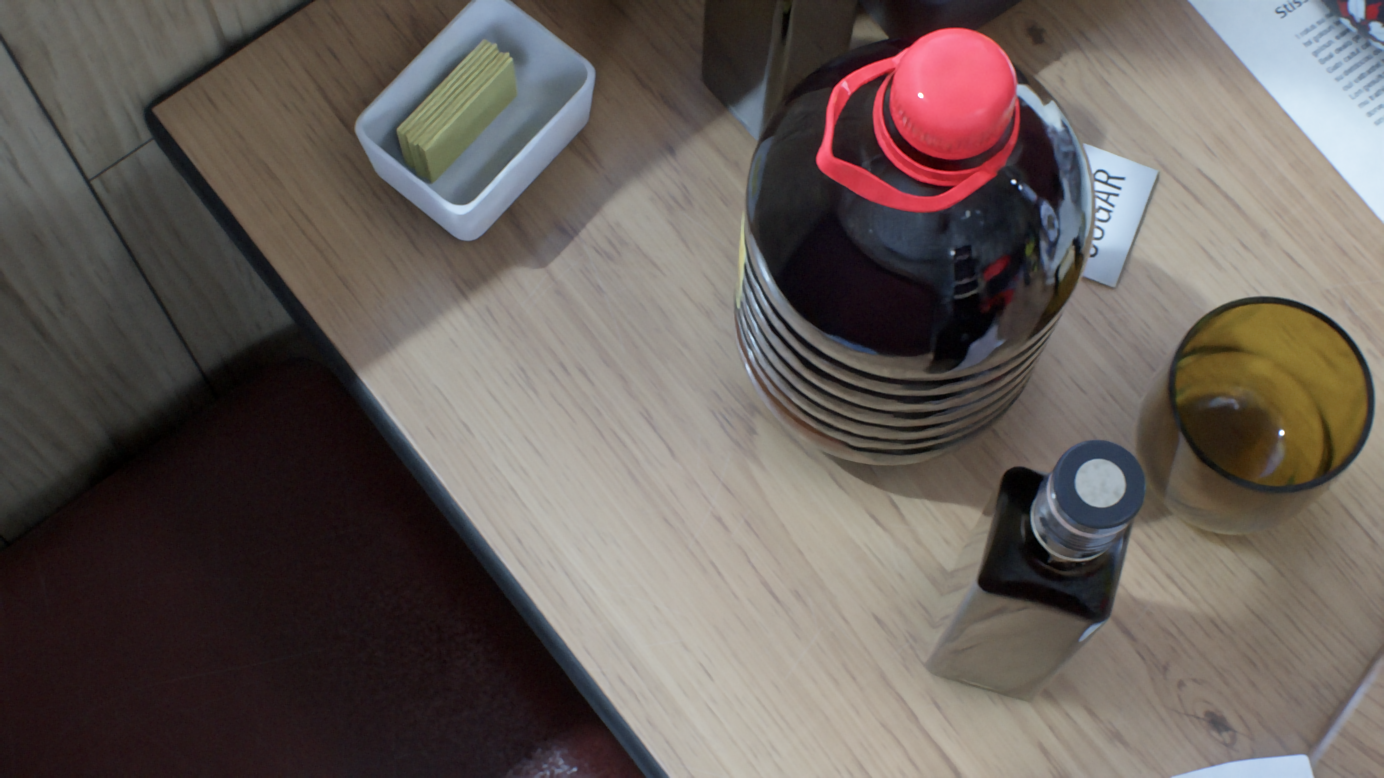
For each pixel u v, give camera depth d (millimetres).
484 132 954
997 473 915
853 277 740
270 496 1211
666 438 917
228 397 1239
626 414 920
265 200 946
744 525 907
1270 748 883
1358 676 892
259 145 954
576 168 953
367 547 1204
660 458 915
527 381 924
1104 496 680
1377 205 954
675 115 961
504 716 1177
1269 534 909
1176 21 979
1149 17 979
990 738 882
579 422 919
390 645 1188
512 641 1194
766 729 882
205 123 956
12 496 1213
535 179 951
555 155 940
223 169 950
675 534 905
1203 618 898
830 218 736
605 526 906
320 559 1201
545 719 1179
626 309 934
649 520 907
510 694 1181
